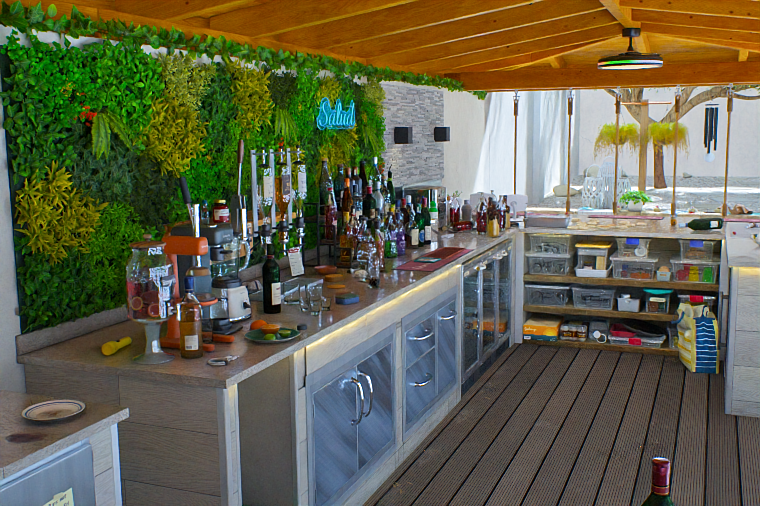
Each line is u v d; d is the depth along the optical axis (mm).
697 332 5735
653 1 5327
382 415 3977
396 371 4135
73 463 2263
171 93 3572
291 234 4721
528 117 10694
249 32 4634
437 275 4588
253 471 3246
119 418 2421
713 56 8104
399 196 6423
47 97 2988
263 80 4319
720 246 6429
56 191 3017
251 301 3815
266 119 4369
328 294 3956
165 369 2739
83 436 2284
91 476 2333
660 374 5806
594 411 5029
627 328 6380
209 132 3905
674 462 4248
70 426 2303
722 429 4701
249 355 2897
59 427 2296
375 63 6293
